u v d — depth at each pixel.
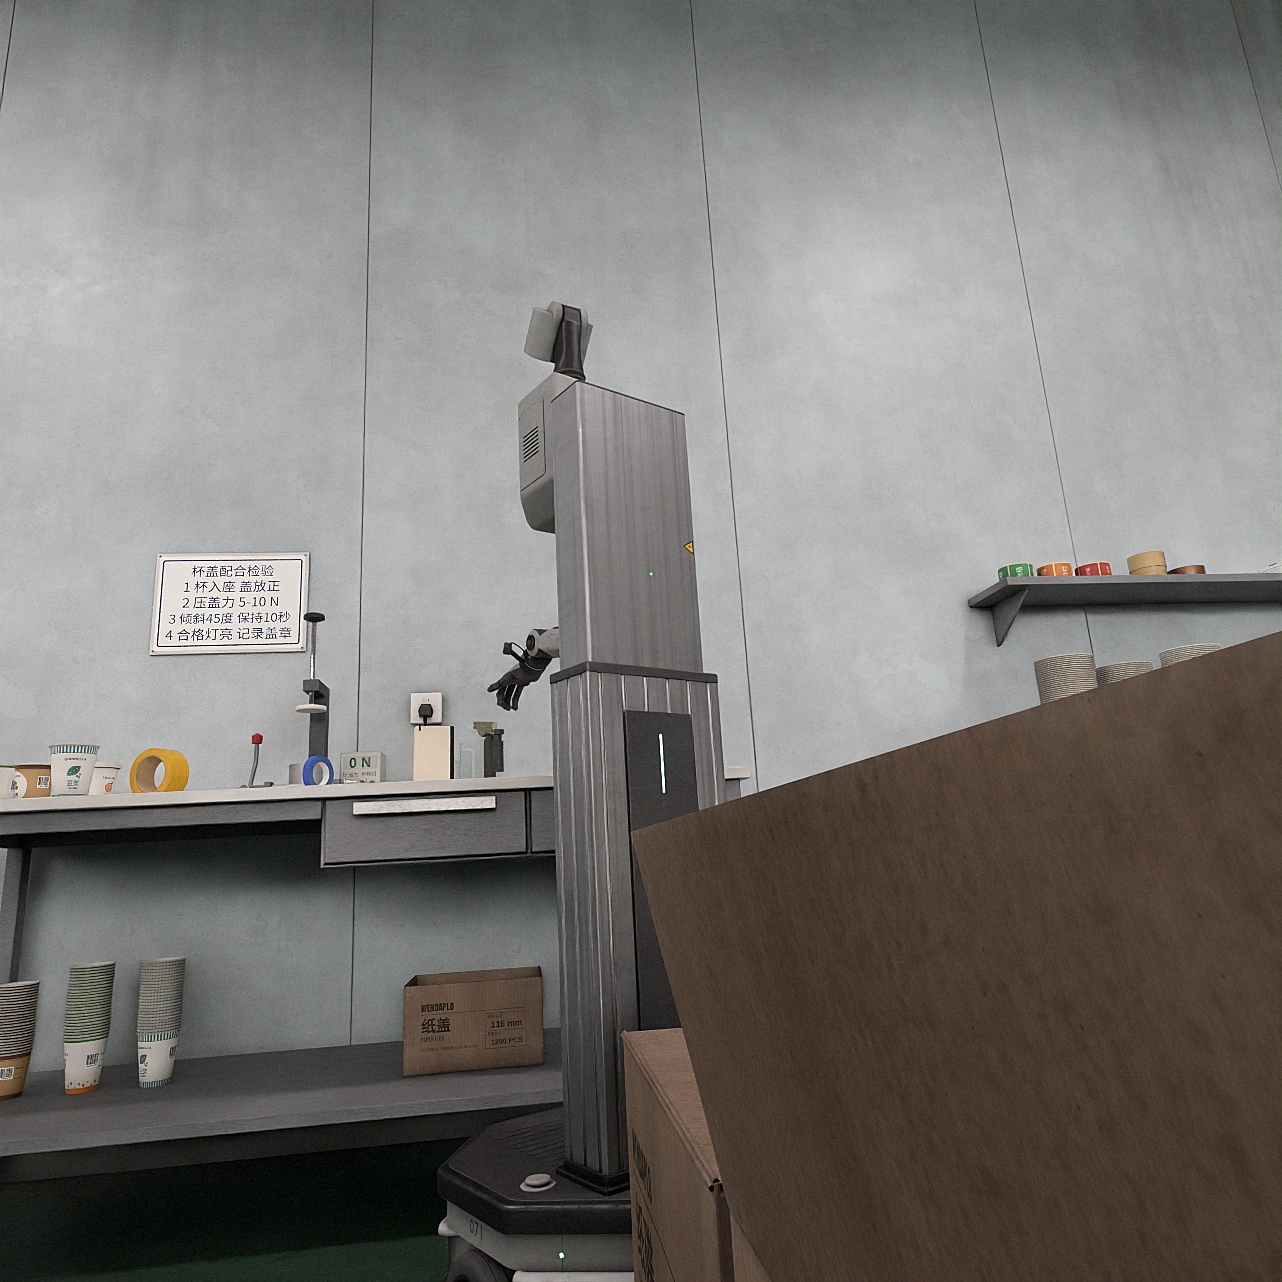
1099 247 3.293
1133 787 0.098
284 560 2.607
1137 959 0.104
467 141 3.055
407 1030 1.912
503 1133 1.446
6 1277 1.624
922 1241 0.196
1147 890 0.100
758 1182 0.377
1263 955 0.086
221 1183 2.058
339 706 2.531
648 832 0.451
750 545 2.817
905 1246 0.209
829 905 0.205
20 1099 1.897
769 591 2.786
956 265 3.190
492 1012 1.942
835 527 2.871
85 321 2.718
